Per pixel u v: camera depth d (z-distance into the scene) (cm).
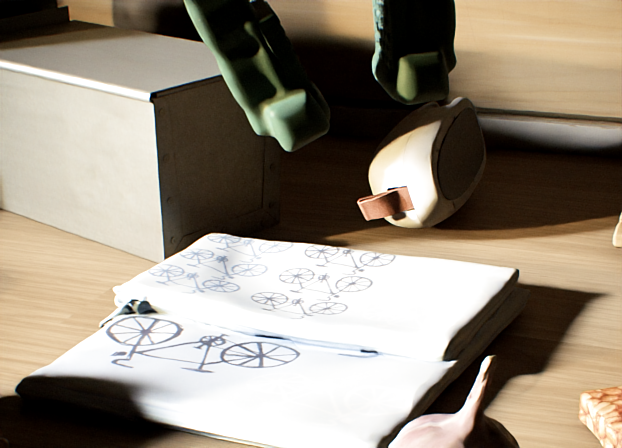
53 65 77.1
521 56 92.7
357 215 82.6
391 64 40.5
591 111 92.4
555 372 61.7
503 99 94.3
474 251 76.4
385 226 80.6
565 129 92.8
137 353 62.5
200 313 65.5
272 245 73.2
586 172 89.5
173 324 65.8
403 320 63.7
